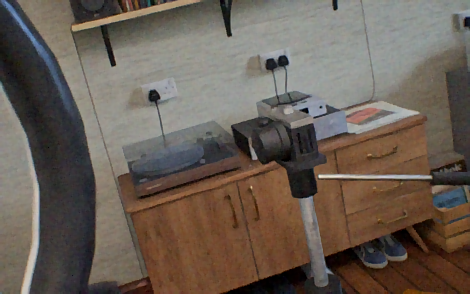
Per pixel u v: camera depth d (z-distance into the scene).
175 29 2.386
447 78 2.788
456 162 2.726
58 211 0.301
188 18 2.390
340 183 2.275
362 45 2.648
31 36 0.281
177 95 2.421
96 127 2.389
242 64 2.505
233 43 2.471
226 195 2.140
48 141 0.296
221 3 2.412
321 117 2.249
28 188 2.368
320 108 2.247
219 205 2.146
